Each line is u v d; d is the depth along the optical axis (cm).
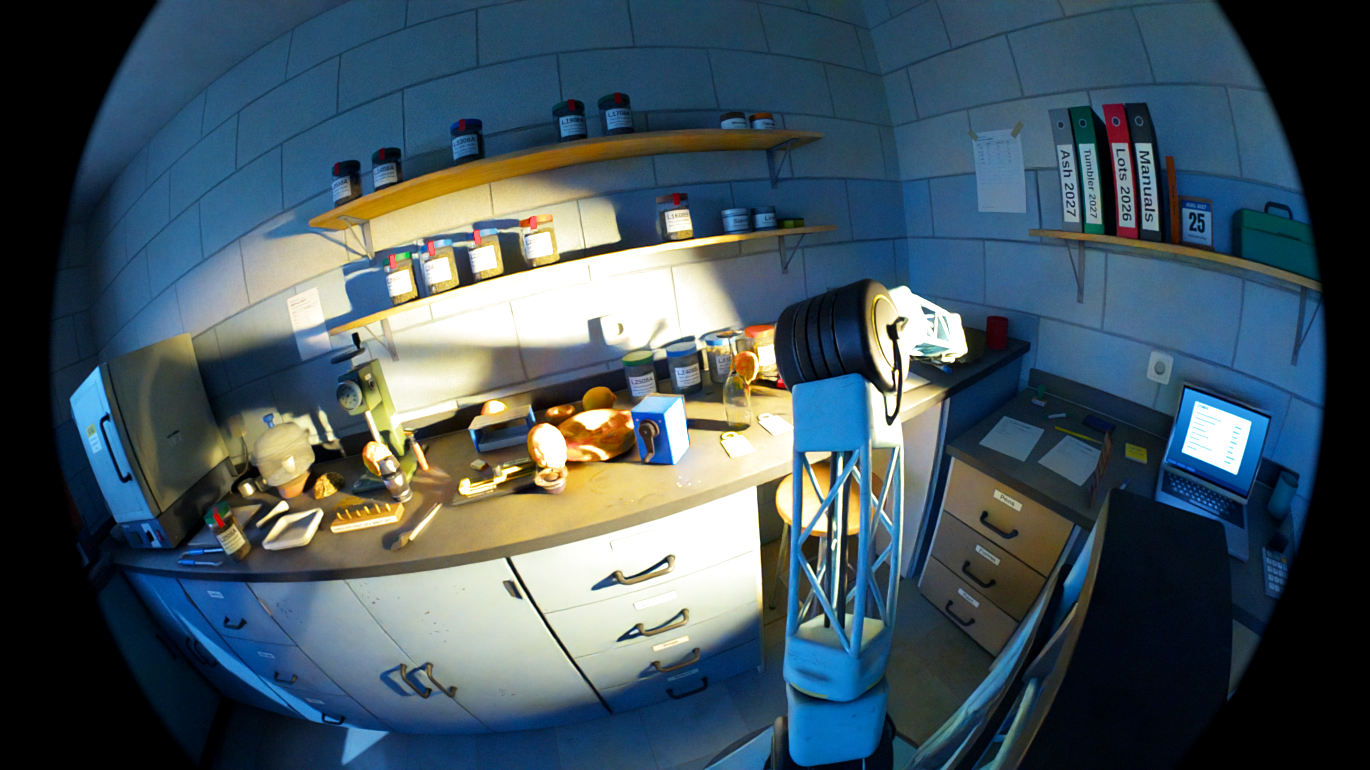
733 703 89.4
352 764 43.4
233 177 55.8
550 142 96.8
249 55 41.4
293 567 42.9
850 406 31.4
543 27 84.7
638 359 103.4
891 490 116.7
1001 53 71.1
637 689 80.3
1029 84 67.9
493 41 81.1
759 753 35.0
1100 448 61.0
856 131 127.2
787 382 37.9
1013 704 11.2
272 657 41.1
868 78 123.2
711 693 94.2
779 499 100.6
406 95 76.8
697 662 83.8
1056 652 10.0
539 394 112.0
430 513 63.7
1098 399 74.0
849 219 134.9
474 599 58.9
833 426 32.5
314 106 64.1
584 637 69.6
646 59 98.0
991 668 69.6
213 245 57.7
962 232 118.5
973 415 96.8
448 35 75.1
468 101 84.8
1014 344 101.2
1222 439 24.2
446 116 83.8
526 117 92.3
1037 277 92.1
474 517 63.8
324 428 90.0
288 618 43.4
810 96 117.8
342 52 61.8
